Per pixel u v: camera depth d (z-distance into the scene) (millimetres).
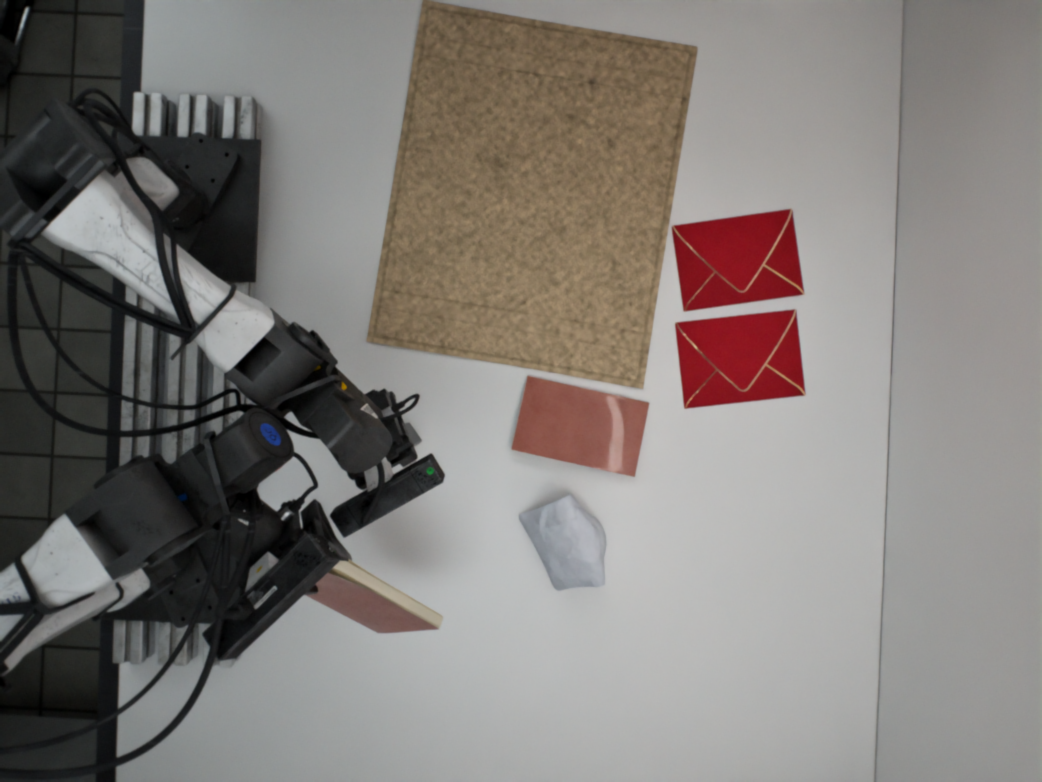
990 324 821
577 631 1037
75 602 575
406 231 1033
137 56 1040
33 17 1758
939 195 932
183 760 1037
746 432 1037
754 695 1037
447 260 1033
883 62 1037
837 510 1037
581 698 1037
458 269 1033
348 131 1037
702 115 1037
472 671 1037
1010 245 792
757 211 1037
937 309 928
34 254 556
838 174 1037
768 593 1037
